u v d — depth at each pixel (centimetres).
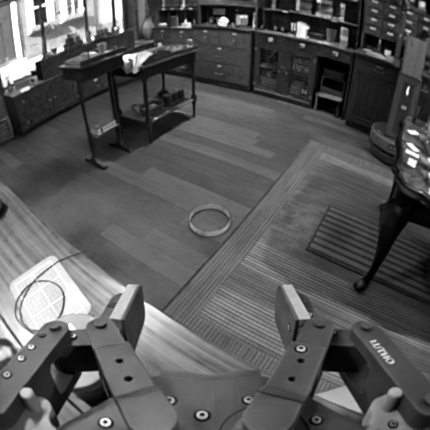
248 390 7.6
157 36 399.8
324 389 115.2
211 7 355.3
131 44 382.1
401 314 141.0
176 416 5.7
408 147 126.5
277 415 5.6
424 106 238.4
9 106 289.3
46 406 6.6
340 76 306.7
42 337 9.1
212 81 391.7
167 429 5.2
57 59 295.6
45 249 59.8
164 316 49.6
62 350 9.6
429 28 202.4
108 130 238.7
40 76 294.9
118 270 168.7
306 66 308.1
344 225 194.3
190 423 6.3
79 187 226.7
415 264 166.3
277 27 328.5
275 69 335.2
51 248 60.1
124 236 188.5
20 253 58.5
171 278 165.6
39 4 273.8
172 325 48.3
